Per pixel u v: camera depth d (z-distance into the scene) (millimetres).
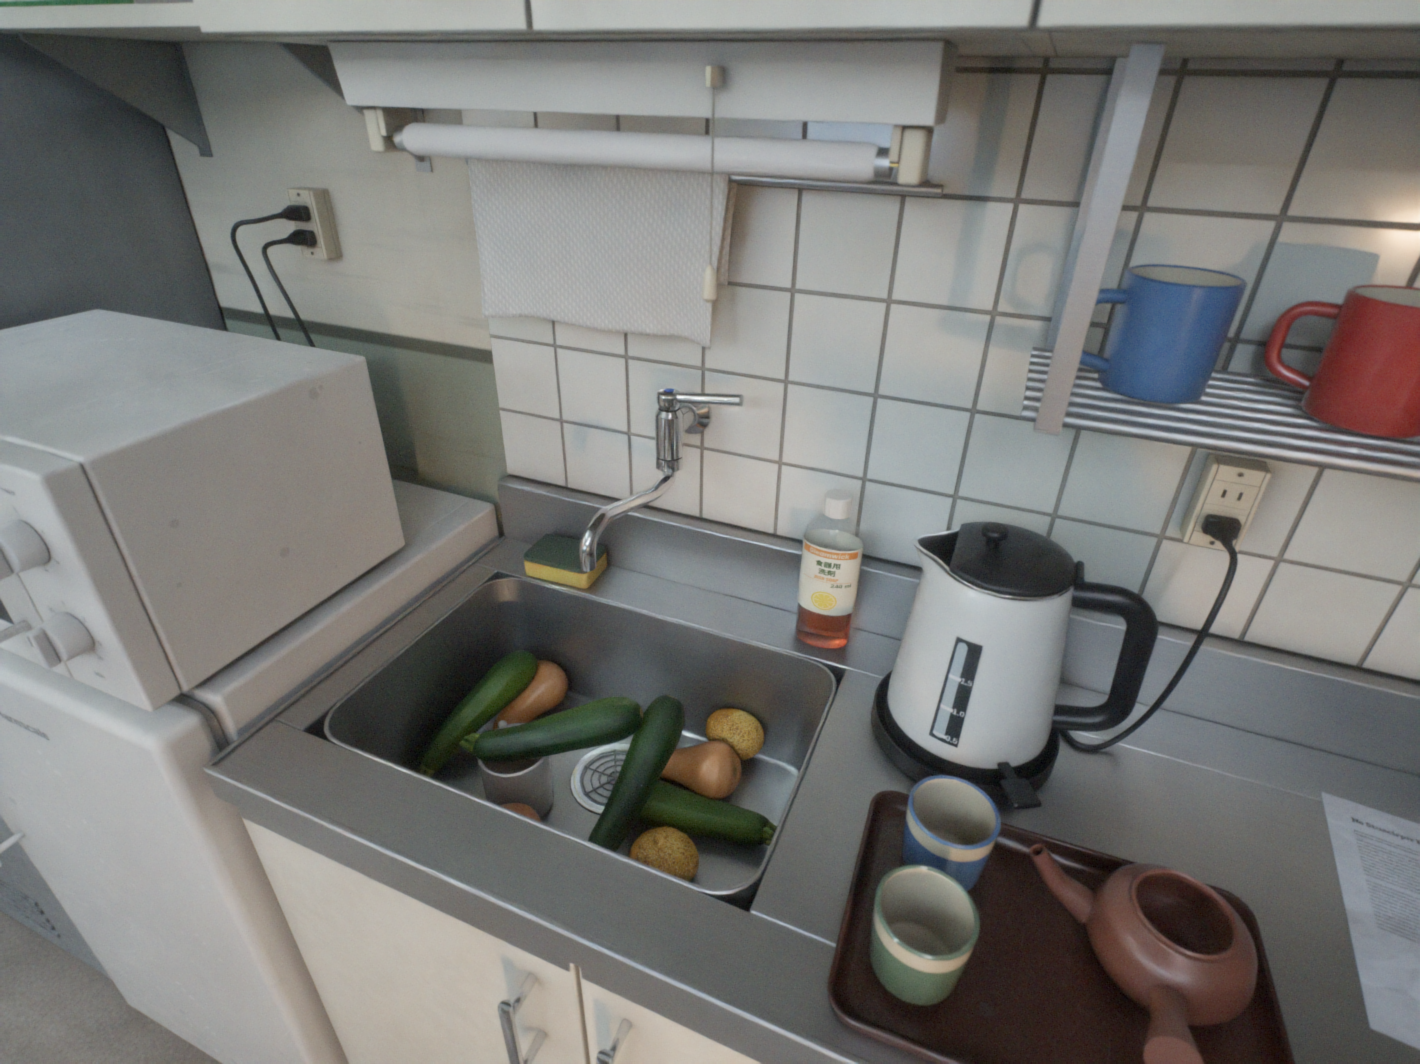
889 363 775
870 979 551
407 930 727
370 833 655
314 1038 961
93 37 871
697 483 940
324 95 903
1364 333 503
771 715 923
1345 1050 519
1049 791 708
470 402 1036
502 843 648
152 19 681
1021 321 708
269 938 854
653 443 939
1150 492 733
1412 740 720
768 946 574
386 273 990
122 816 801
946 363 753
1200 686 779
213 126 991
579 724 818
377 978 819
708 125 741
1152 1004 492
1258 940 565
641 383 905
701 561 965
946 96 489
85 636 652
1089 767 734
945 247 705
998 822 581
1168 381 555
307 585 815
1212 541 703
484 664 1014
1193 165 605
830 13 408
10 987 1295
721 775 863
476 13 484
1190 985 495
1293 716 755
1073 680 833
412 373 1054
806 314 787
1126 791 709
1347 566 694
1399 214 569
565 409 968
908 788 708
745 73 491
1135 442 717
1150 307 542
